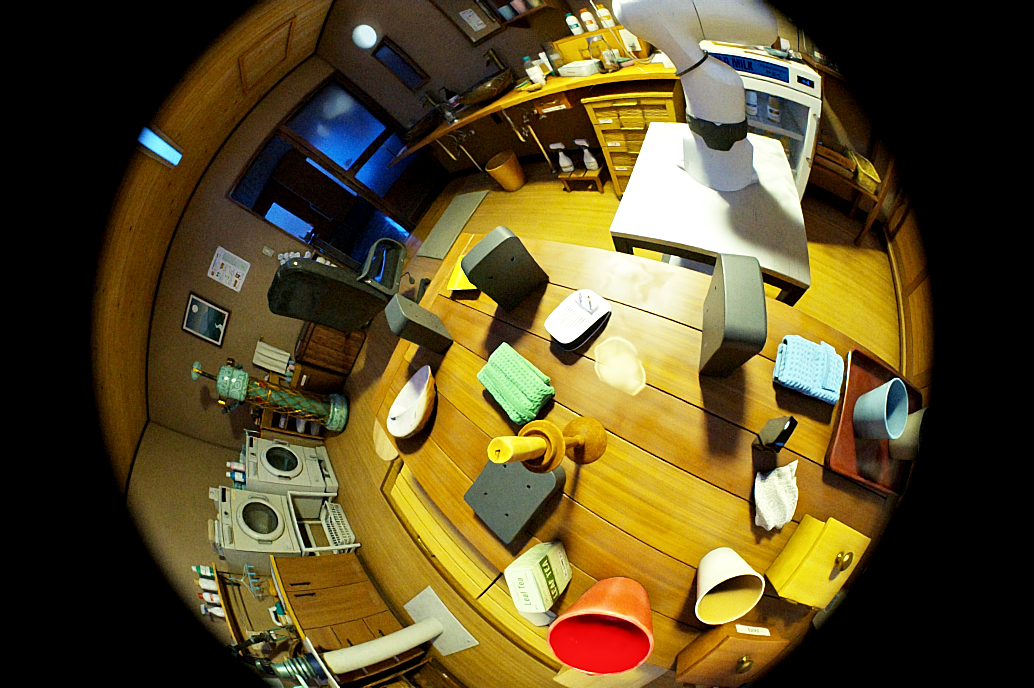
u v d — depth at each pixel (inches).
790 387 5.66
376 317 90.54
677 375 9.60
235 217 42.68
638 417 9.95
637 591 5.73
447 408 16.02
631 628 4.81
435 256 79.82
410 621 35.02
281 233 59.83
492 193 77.90
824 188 16.11
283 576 24.66
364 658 12.64
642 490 8.60
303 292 35.33
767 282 9.99
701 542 6.10
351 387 84.43
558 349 13.33
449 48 34.22
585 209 53.30
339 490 69.38
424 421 15.38
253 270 55.62
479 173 90.99
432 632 28.00
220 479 39.65
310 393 73.39
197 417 41.74
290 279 30.76
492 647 24.72
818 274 20.04
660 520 7.59
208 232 35.39
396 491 31.44
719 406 8.06
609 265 13.38
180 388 34.56
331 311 44.88
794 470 4.68
